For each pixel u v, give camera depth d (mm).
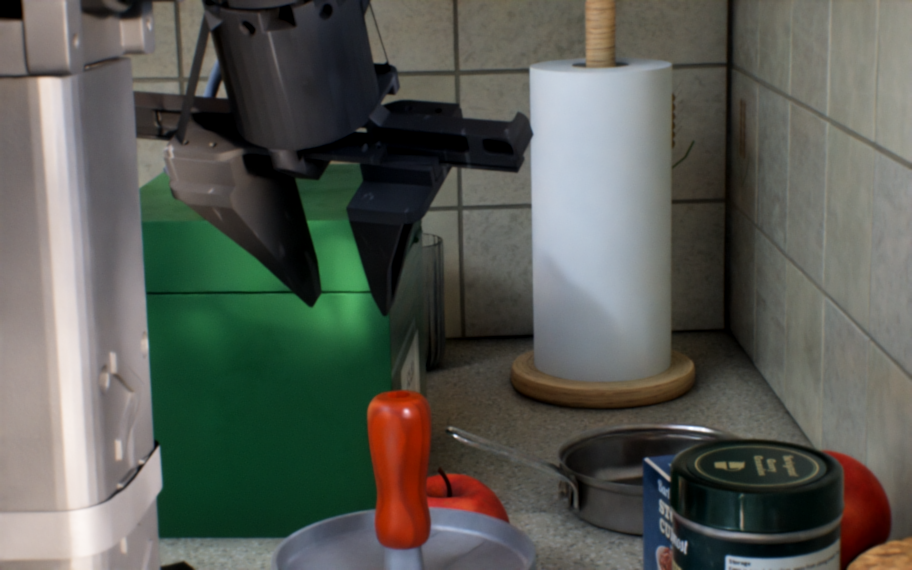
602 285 1277
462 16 1422
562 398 1286
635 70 1251
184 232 1008
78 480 353
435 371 1388
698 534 777
